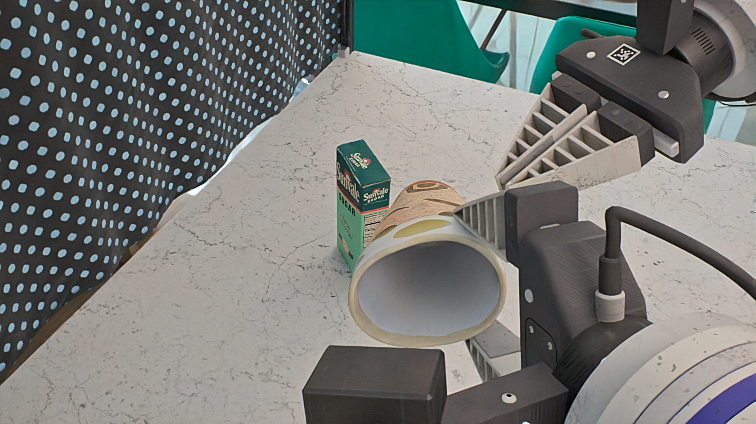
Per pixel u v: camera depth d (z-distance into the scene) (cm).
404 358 25.5
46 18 73.2
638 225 26.1
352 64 139.3
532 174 43.0
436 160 115.7
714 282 96.1
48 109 76.0
